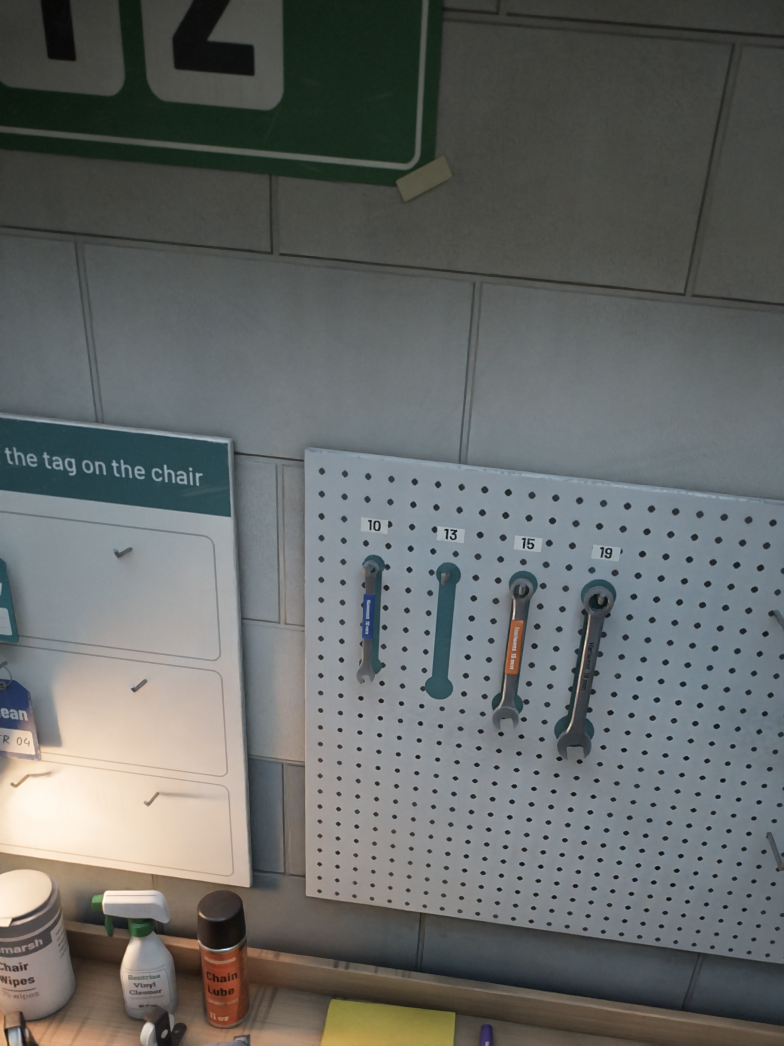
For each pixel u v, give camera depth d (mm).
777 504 910
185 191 840
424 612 1016
